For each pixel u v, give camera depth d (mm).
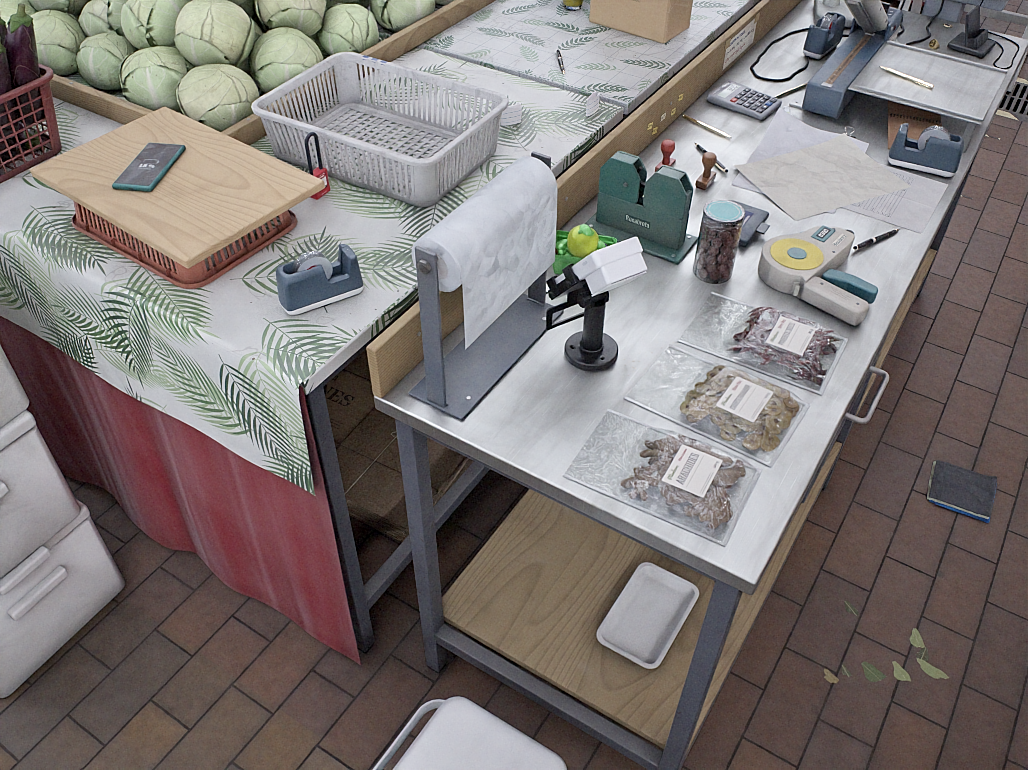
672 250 1616
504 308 1314
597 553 1953
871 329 1475
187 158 1613
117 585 2075
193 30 1831
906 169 1841
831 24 2205
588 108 1935
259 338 1420
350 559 1743
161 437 1814
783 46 2268
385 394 1355
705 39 2255
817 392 1365
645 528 1184
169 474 1916
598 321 1362
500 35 2252
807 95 1982
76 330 1676
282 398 1387
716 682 1737
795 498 1220
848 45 2104
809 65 2190
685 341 1451
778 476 1248
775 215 1714
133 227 1457
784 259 1536
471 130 1670
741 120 1983
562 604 1861
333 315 1461
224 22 1835
